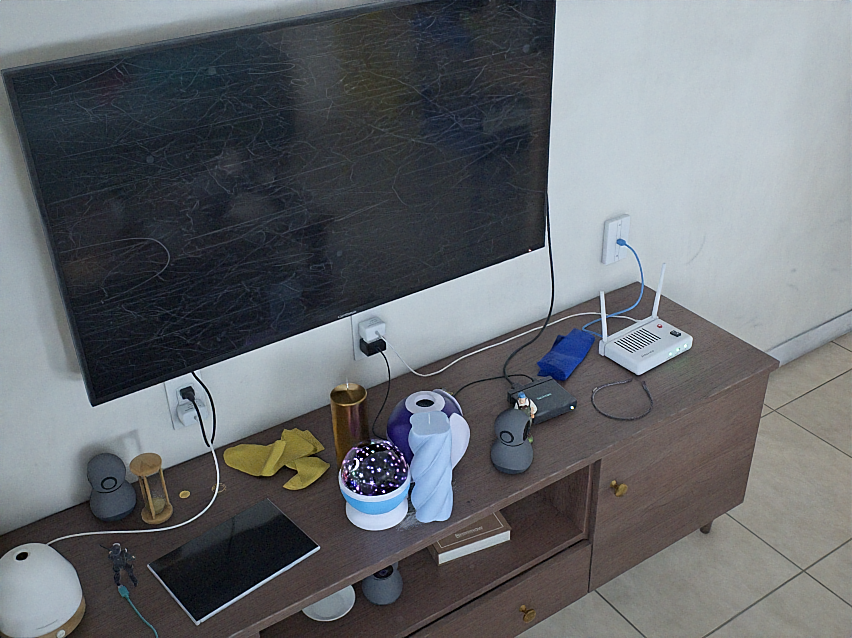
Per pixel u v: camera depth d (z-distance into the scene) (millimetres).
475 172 1789
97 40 1411
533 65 1755
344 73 1539
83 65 1304
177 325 1569
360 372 2004
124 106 1361
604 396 1984
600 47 1986
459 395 2001
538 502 2070
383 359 2025
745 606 2186
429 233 1791
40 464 1668
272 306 1660
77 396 1651
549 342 2166
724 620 2153
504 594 1885
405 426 1699
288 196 1581
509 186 1855
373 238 1721
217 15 1496
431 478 1619
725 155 2384
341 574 1580
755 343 2869
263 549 1622
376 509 1631
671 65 2131
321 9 1592
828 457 2624
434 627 1812
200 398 1794
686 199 2373
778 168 2539
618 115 2105
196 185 1478
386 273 1774
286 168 1555
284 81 1485
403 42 1576
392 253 1761
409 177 1706
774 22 2267
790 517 2428
